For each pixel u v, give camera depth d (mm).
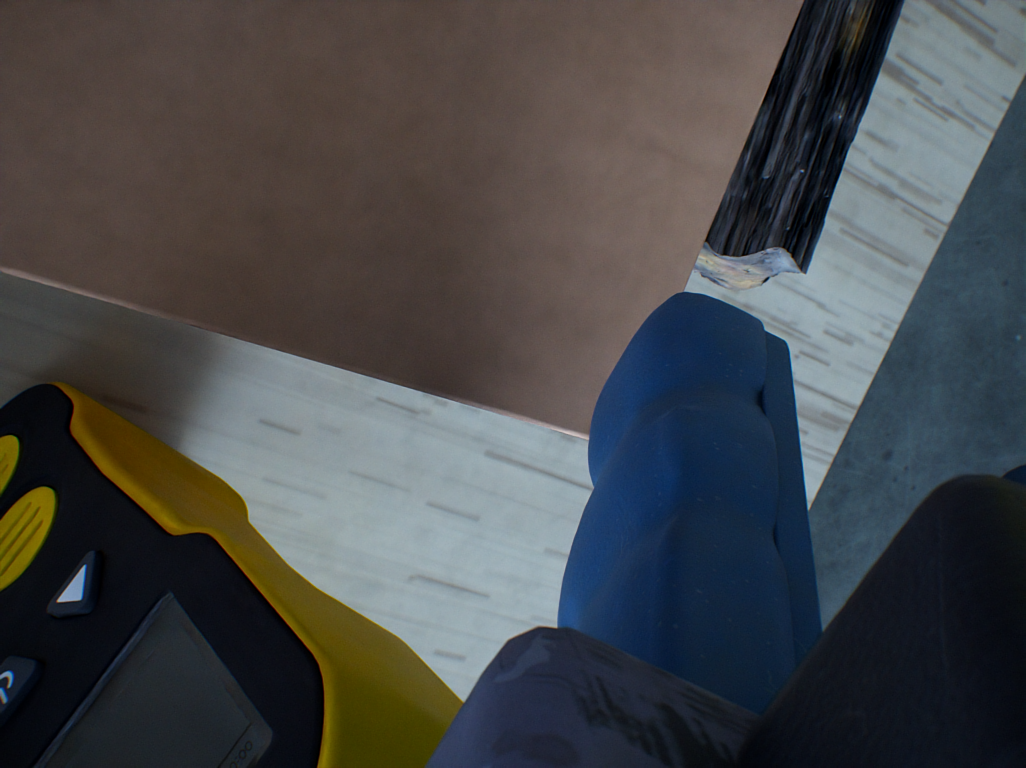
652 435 134
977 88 324
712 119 196
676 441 129
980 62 322
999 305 1655
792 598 117
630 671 81
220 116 165
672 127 194
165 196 165
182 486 223
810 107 248
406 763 149
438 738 156
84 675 178
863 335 330
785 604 114
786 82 247
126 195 163
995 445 1719
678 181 197
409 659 183
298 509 275
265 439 268
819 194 252
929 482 1685
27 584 200
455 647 301
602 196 192
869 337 331
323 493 276
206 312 171
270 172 170
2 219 157
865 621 69
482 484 293
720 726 81
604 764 74
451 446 287
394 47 172
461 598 299
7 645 195
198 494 226
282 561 220
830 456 336
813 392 328
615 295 197
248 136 167
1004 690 56
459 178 181
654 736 77
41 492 214
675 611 108
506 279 189
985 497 67
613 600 117
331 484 277
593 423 160
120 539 190
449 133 179
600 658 81
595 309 196
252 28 164
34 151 157
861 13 246
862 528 1656
